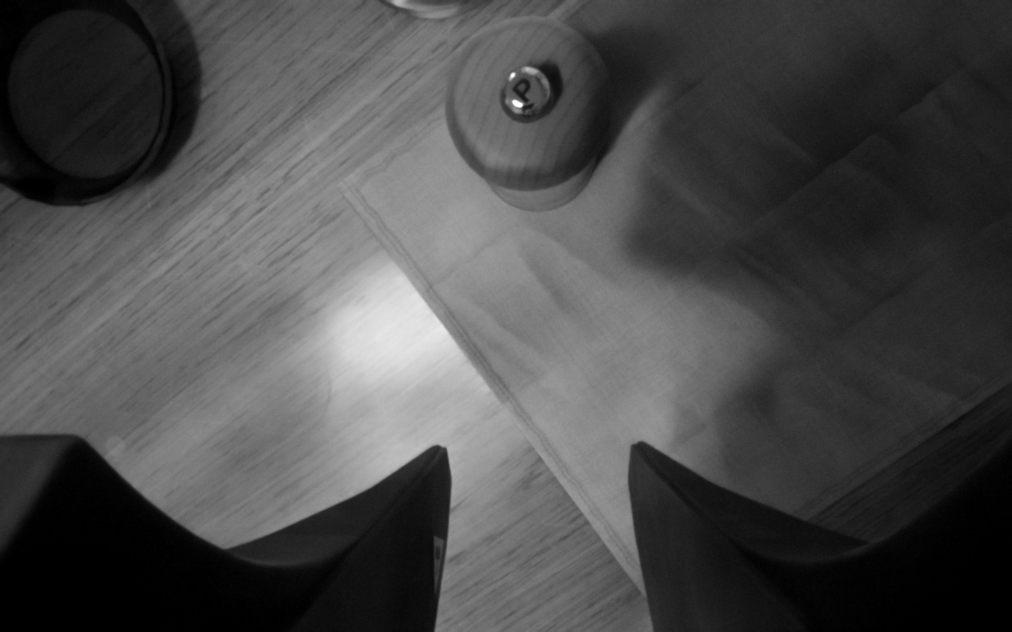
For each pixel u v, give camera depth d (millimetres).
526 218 372
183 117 378
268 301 388
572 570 396
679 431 381
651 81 359
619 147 364
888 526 381
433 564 128
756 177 362
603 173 367
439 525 133
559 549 395
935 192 357
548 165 206
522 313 379
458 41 364
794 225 364
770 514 90
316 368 391
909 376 369
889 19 348
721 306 371
